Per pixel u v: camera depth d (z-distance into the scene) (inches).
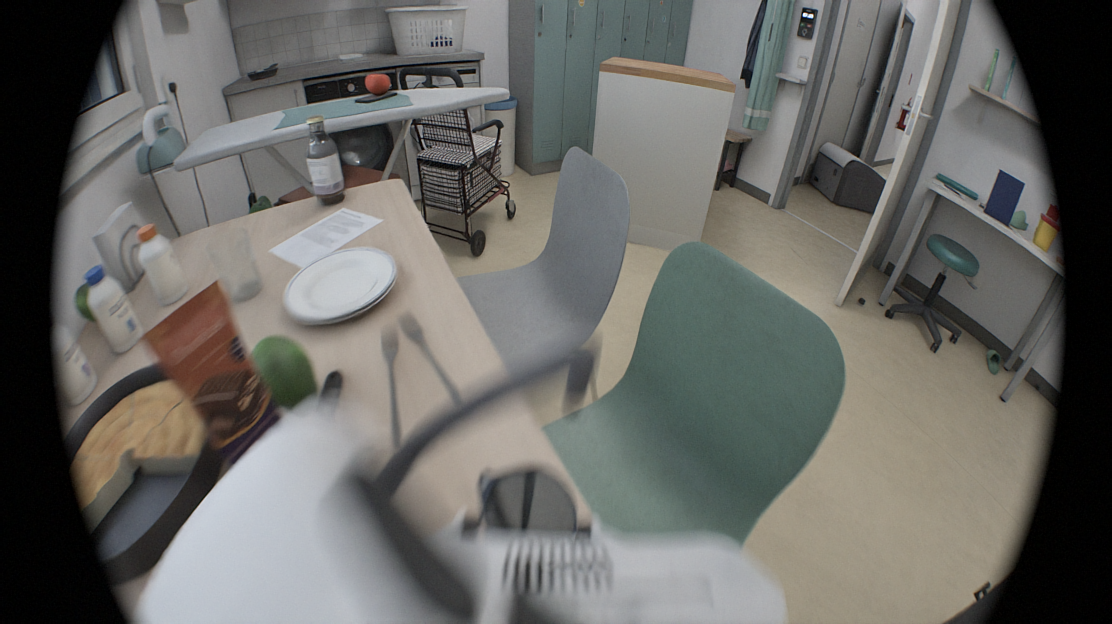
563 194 43.32
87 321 18.45
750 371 22.82
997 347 66.85
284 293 22.55
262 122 37.97
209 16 56.67
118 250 20.16
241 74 79.70
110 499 10.21
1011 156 55.70
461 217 99.52
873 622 31.39
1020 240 47.41
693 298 25.74
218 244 27.12
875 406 55.86
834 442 50.54
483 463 14.95
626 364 61.56
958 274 74.14
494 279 46.47
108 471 10.48
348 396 16.90
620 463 28.38
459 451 15.28
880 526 40.01
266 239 27.89
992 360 64.08
